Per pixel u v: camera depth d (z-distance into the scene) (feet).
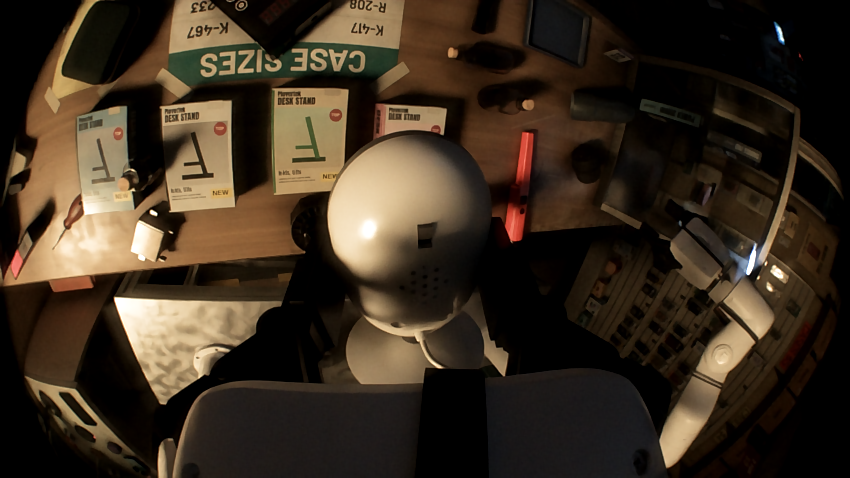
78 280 1.788
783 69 4.102
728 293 0.991
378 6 0.982
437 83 1.280
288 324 0.252
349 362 0.426
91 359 1.820
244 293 1.726
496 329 0.316
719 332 1.023
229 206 1.027
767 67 5.524
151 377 1.529
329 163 1.138
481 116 1.469
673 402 6.075
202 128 0.839
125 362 2.346
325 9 0.865
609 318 8.415
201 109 0.804
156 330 1.424
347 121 1.202
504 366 2.605
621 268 7.608
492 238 0.334
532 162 1.784
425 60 1.197
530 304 0.266
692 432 1.062
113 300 2.511
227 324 1.669
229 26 0.775
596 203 2.269
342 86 1.114
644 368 0.225
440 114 1.235
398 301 0.309
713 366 0.995
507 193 1.819
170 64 0.730
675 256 1.253
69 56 0.303
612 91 1.790
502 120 1.535
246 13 0.719
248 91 0.952
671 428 1.190
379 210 0.251
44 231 0.585
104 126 0.608
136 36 0.563
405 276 0.286
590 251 7.964
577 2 1.297
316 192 1.302
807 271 2.615
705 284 1.109
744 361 4.210
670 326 6.455
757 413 3.207
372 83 1.158
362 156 0.259
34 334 1.053
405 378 0.391
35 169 0.455
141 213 0.935
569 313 8.809
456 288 0.320
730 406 4.329
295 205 1.285
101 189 0.700
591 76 1.637
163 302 1.382
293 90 0.932
